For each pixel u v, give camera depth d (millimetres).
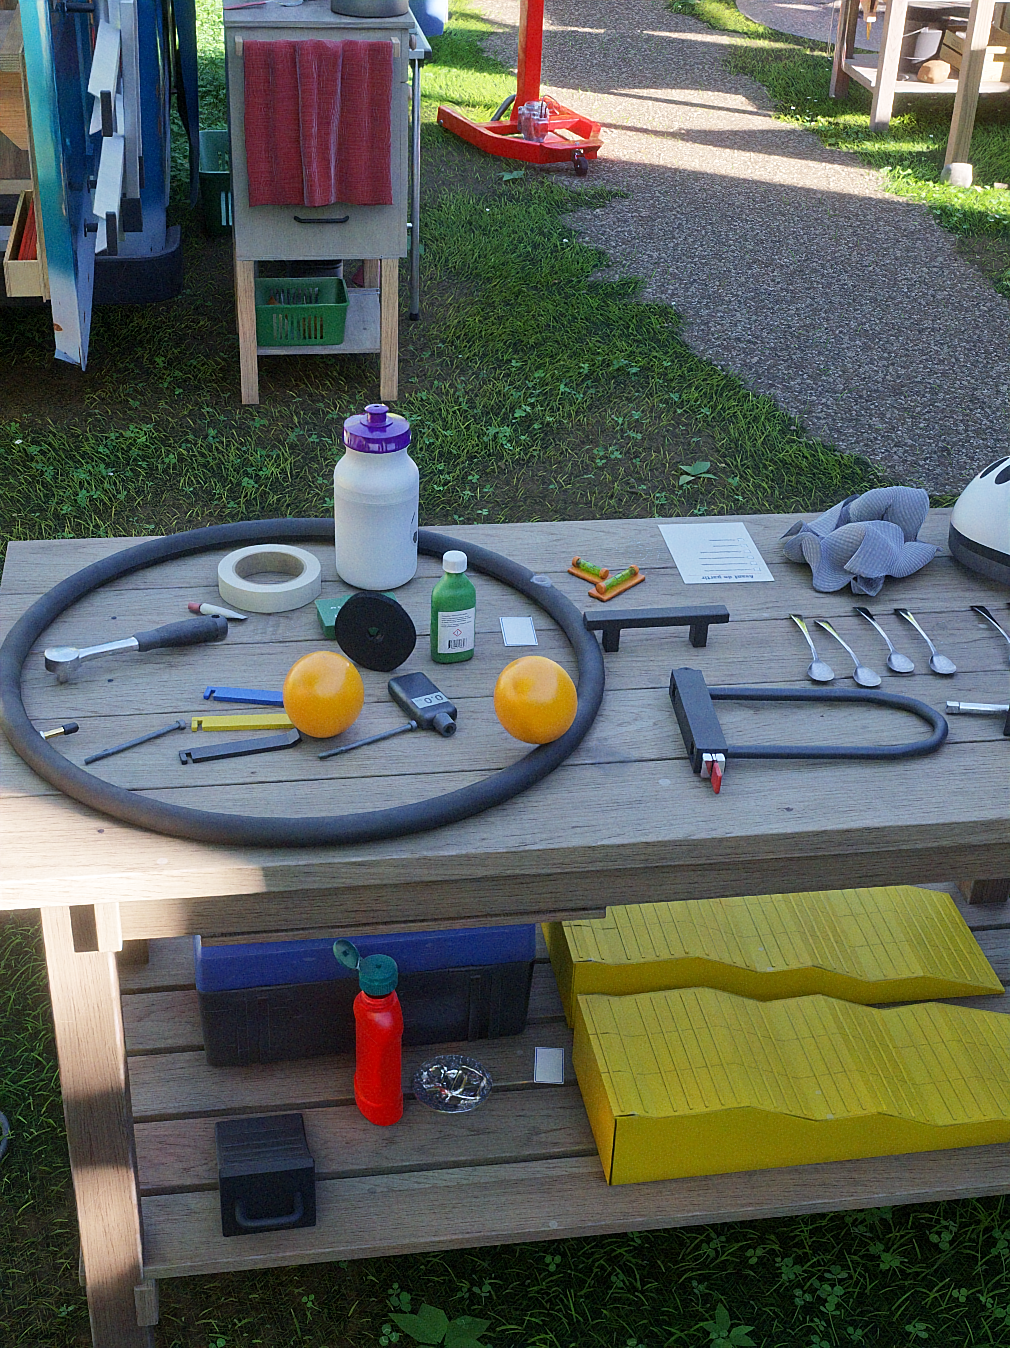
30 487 3909
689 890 1703
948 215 5937
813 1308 2114
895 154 6471
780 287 5239
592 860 1607
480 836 1601
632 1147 1956
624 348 4748
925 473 4163
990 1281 2159
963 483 4124
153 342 4672
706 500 3991
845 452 4247
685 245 5549
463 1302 2101
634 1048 2033
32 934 2634
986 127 6965
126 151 3487
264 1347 2037
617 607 1971
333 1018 2104
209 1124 2037
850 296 5204
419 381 4518
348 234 4169
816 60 7822
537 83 6343
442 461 4077
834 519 2113
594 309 5001
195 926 1632
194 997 2217
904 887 2423
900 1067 2100
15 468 3988
